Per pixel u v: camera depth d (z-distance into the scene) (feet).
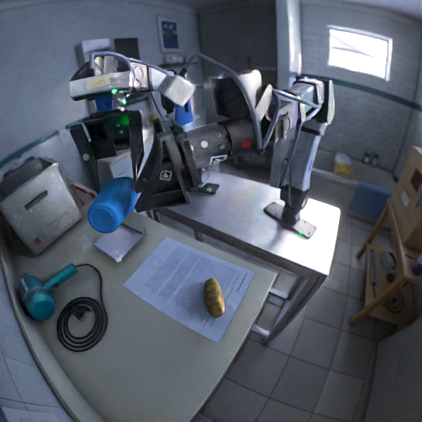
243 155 9.364
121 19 3.913
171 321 1.326
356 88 5.100
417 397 0.807
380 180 6.129
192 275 1.643
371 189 5.049
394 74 3.750
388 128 5.117
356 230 5.524
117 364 1.044
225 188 2.668
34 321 1.200
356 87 5.076
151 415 0.771
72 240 2.063
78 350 1.075
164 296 1.496
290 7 3.311
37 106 3.320
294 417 2.072
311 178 6.339
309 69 5.749
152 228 2.141
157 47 5.605
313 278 1.627
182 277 1.632
